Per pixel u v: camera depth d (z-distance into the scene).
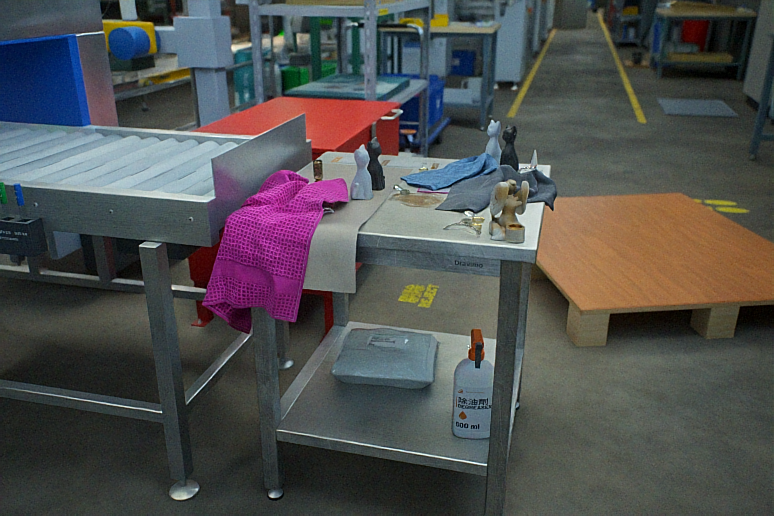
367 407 1.633
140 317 2.501
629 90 7.469
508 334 1.318
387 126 2.712
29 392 1.646
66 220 1.463
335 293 1.979
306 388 1.708
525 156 4.750
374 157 1.513
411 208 1.426
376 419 1.589
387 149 2.747
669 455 1.789
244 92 4.545
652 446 1.822
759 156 4.736
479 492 1.656
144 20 11.359
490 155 1.656
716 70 8.987
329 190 1.442
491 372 1.465
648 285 2.433
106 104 2.111
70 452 1.797
